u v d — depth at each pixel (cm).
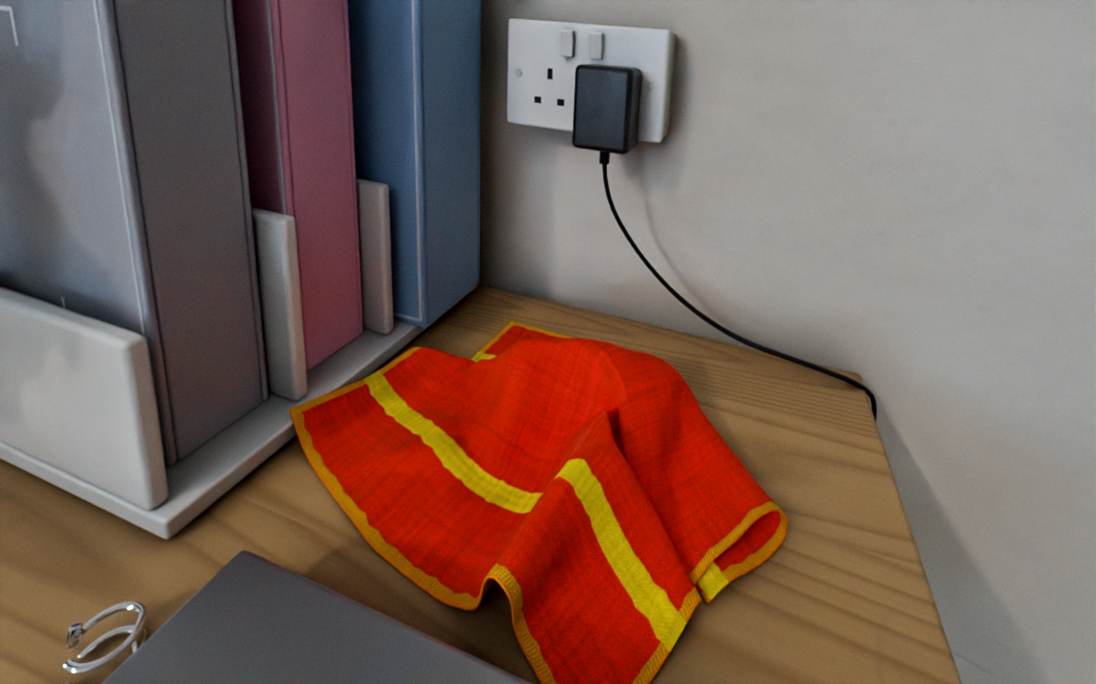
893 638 20.5
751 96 38.4
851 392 35.7
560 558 20.6
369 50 33.9
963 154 34.9
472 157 40.7
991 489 38.3
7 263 24.9
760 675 18.9
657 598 20.6
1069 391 35.6
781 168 38.7
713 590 21.4
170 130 22.4
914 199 36.3
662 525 23.1
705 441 28.3
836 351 39.9
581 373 29.5
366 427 28.9
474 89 39.8
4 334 22.5
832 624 20.8
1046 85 32.8
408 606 20.2
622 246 43.9
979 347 36.8
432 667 15.7
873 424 32.7
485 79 44.9
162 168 22.2
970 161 34.8
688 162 40.8
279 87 27.3
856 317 39.0
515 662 18.7
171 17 21.9
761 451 29.7
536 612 19.7
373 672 15.4
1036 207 34.2
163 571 20.8
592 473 22.6
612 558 21.8
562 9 41.6
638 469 25.2
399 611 20.0
